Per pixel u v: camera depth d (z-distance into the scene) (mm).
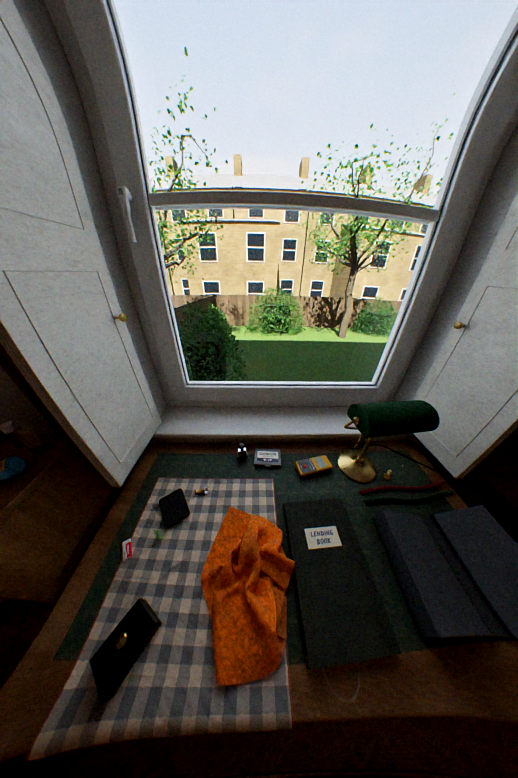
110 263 512
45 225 297
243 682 268
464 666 280
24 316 280
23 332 280
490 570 369
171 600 366
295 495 595
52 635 301
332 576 394
